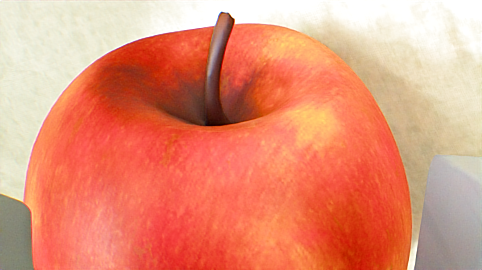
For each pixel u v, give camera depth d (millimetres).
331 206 147
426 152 200
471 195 104
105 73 157
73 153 146
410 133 199
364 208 151
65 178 146
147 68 163
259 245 142
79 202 144
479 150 194
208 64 157
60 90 235
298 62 168
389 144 165
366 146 156
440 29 183
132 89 156
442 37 184
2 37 233
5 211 75
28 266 62
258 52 172
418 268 126
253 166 143
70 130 149
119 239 141
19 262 62
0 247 65
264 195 142
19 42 232
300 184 144
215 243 141
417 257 127
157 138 143
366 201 152
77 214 144
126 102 150
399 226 161
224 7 201
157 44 168
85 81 156
